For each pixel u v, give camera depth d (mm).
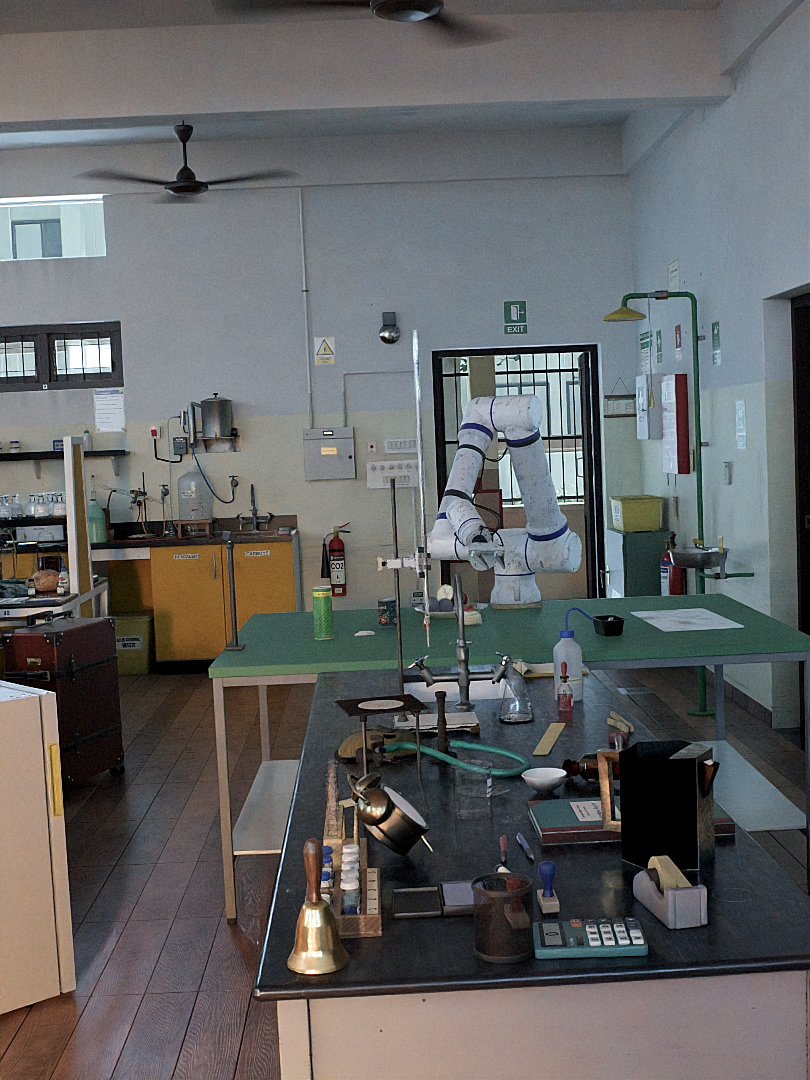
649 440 9317
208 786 6042
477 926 1799
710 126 7317
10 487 9562
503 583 5330
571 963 1771
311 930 1782
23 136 8972
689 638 4370
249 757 6573
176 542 8910
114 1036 3479
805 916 1898
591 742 3032
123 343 9514
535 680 3825
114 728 6225
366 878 2056
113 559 8930
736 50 6551
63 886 3726
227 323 9526
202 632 8984
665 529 8871
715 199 7294
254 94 6810
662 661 4224
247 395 9568
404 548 9682
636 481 9700
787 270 6121
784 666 6674
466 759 2925
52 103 6781
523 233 9545
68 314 9487
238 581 8966
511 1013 1790
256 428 9587
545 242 9555
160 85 6792
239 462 9601
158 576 8947
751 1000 1799
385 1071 1790
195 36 6779
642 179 9131
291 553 8964
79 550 6867
